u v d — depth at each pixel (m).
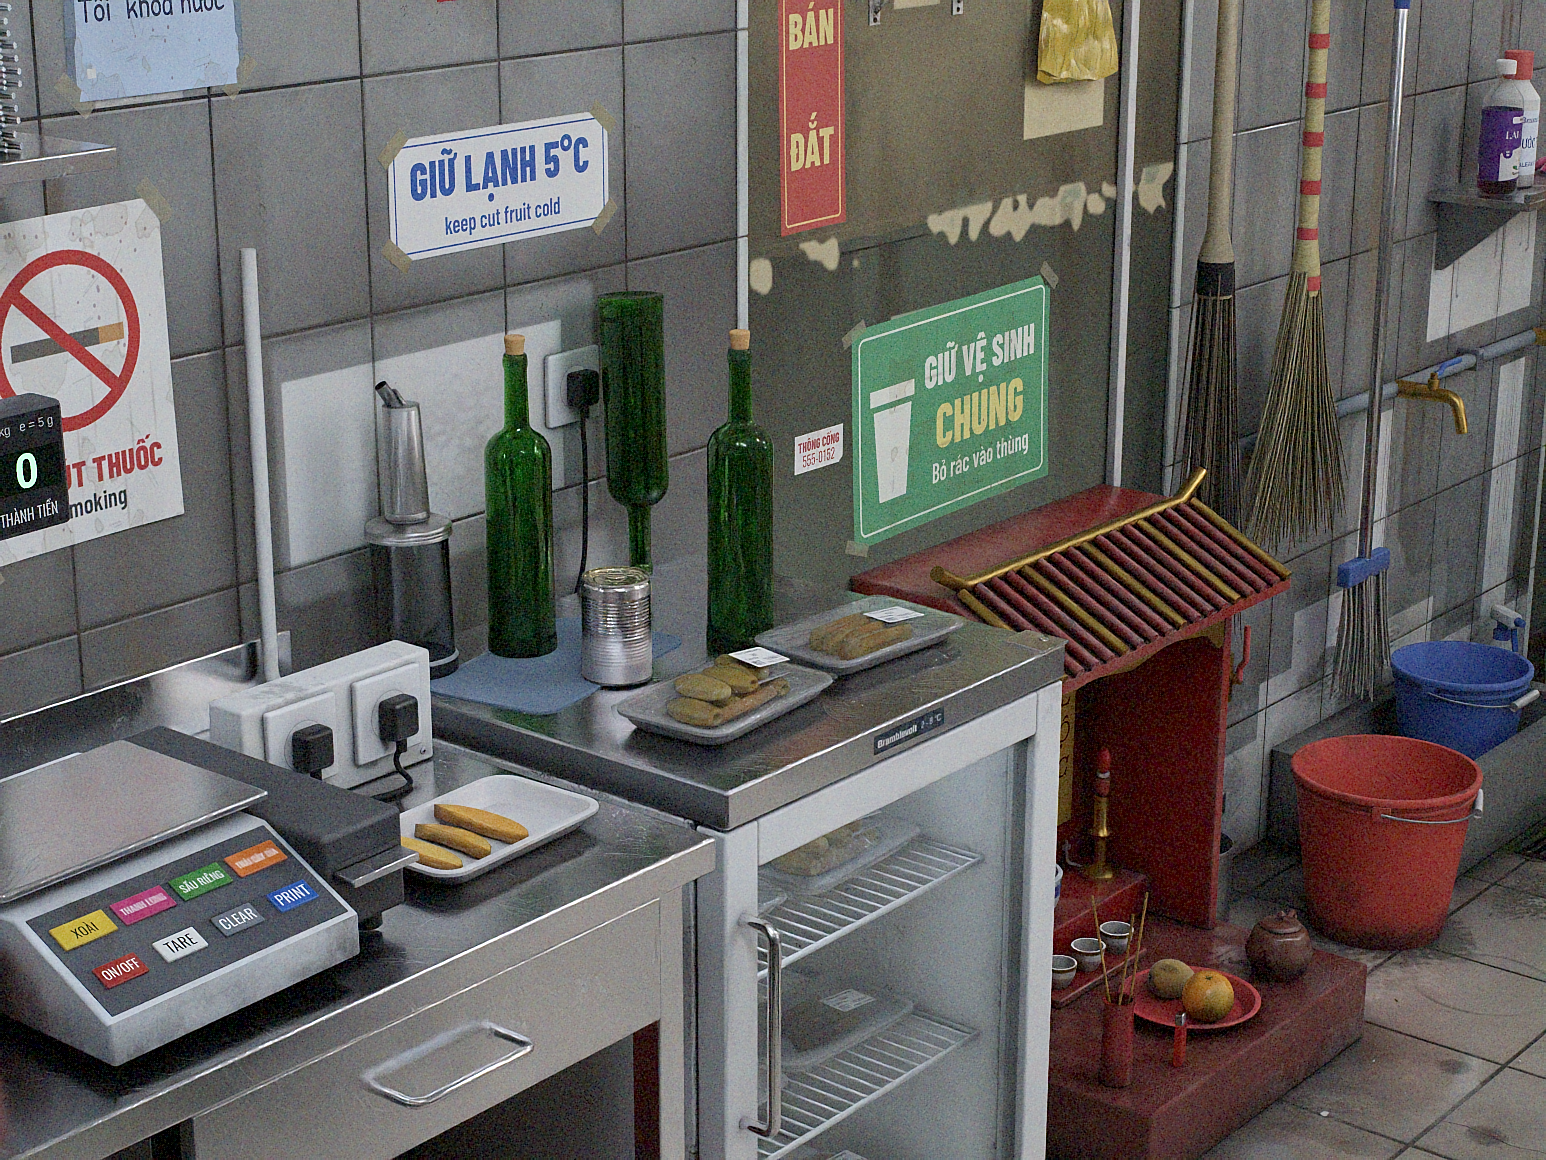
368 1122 2.269
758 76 3.327
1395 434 4.864
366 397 2.914
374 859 2.300
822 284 3.501
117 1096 2.061
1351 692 4.924
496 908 2.392
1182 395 4.126
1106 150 3.965
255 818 2.301
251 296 2.721
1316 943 4.360
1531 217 5.140
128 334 2.650
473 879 2.452
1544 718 4.859
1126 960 3.574
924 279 3.672
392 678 2.661
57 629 2.655
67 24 2.530
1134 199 4.046
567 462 3.180
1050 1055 3.730
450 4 2.900
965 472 3.831
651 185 3.202
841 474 3.610
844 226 3.517
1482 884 4.583
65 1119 2.027
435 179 2.929
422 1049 2.304
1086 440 4.070
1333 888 4.328
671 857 2.504
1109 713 4.142
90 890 2.166
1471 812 4.596
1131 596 3.718
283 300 2.798
